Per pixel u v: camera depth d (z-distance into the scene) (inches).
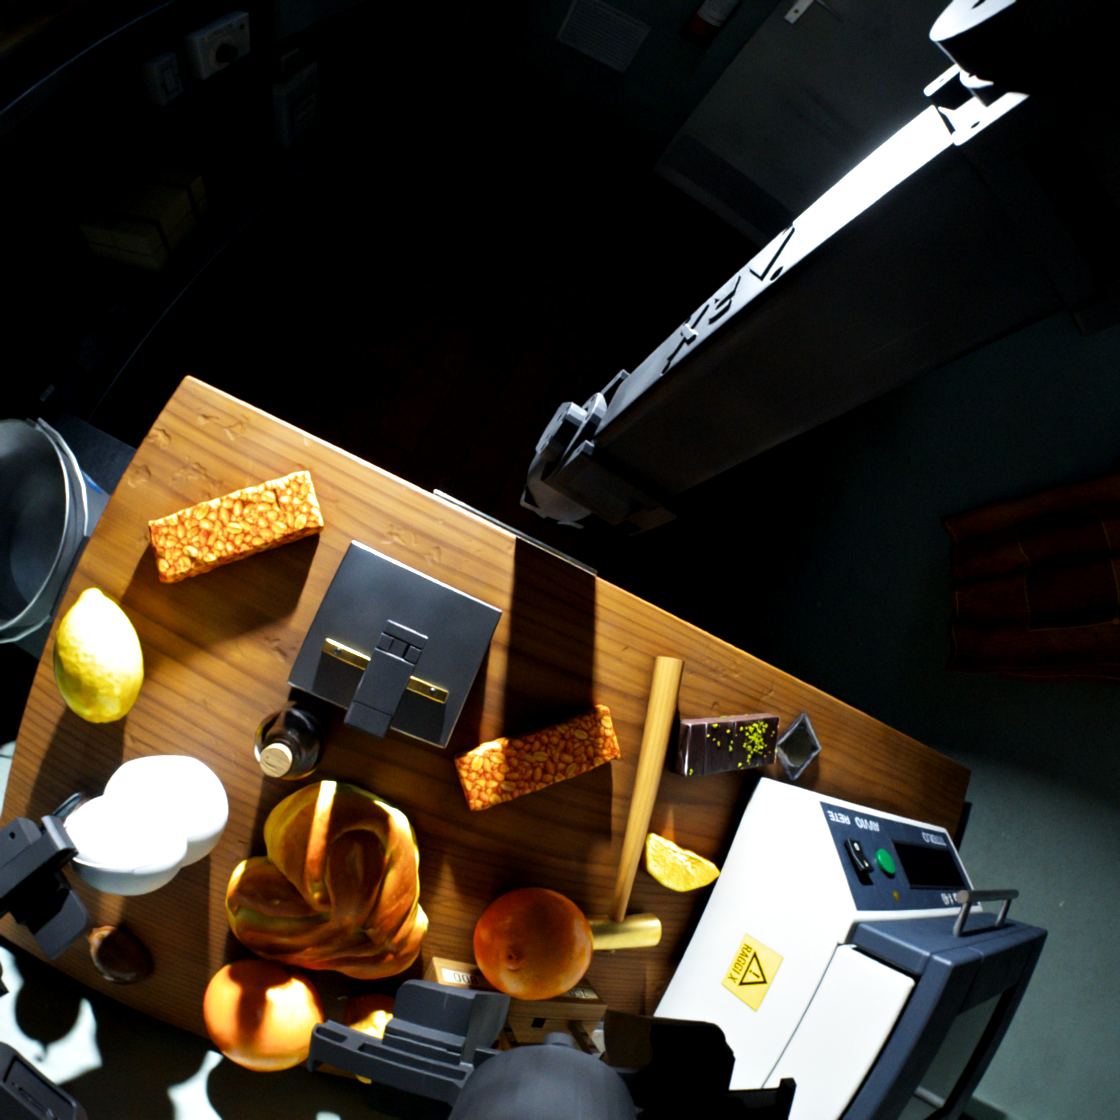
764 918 12.10
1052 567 21.89
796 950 10.51
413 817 12.03
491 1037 6.09
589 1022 11.27
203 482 11.05
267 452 11.79
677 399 6.66
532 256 55.94
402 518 12.98
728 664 16.28
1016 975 8.62
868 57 34.26
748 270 5.46
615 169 64.33
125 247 27.26
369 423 46.38
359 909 9.46
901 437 43.34
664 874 13.81
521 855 12.92
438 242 51.47
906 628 35.14
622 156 65.60
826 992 8.93
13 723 17.14
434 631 11.94
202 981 8.89
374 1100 4.05
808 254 3.96
